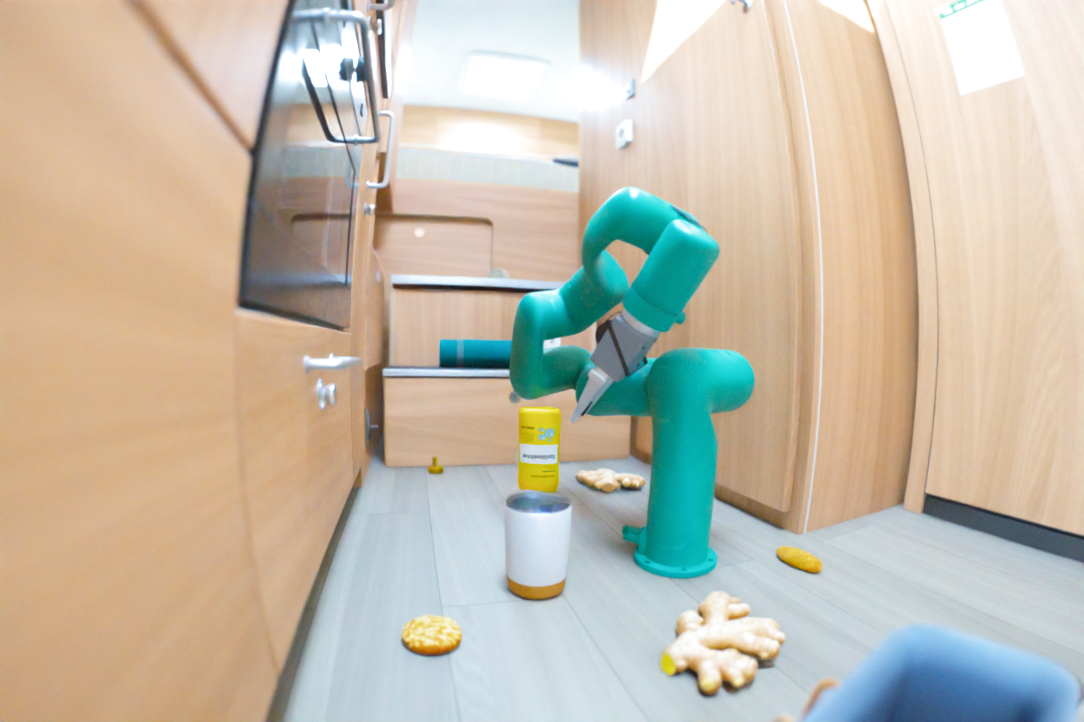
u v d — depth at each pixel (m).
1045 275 0.466
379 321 1.271
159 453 0.149
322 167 0.655
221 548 0.201
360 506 0.842
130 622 0.108
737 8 0.752
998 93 0.482
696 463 0.594
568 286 0.759
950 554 0.534
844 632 0.407
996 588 0.404
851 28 0.717
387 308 1.660
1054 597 0.331
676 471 0.600
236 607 0.208
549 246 1.808
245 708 0.186
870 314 0.728
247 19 0.178
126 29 0.088
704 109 0.921
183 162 0.153
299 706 0.304
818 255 0.685
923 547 0.579
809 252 0.692
